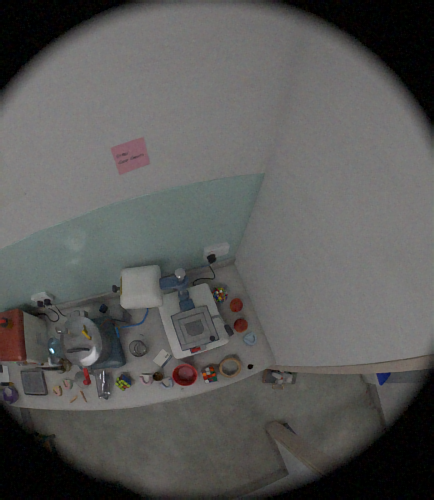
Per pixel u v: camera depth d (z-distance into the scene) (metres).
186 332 0.778
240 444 1.095
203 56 0.229
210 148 0.442
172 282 0.689
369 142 0.209
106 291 0.892
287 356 0.697
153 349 0.828
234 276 1.047
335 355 0.406
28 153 0.244
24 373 0.590
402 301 0.207
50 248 0.495
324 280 0.436
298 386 1.412
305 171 0.403
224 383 0.761
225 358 0.823
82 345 0.602
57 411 1.039
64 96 0.198
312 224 0.439
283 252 0.603
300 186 0.440
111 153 0.356
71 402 0.595
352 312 0.345
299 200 0.461
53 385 0.623
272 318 0.781
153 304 0.645
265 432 1.159
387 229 0.229
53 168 0.309
